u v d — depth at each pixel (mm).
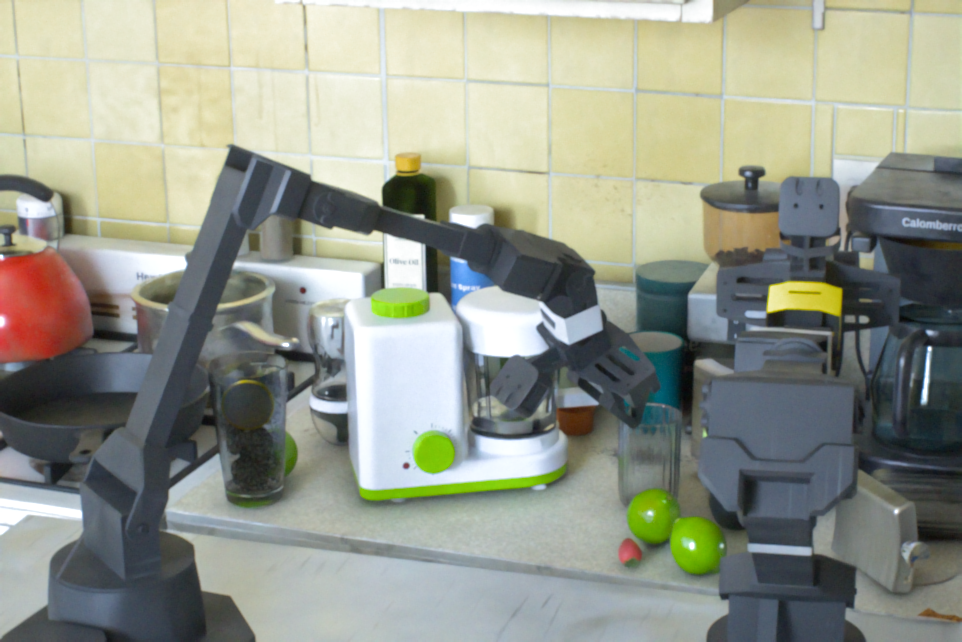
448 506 2058
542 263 1775
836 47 2288
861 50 2278
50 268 2513
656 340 2305
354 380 2039
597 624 1713
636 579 1885
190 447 2216
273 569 1830
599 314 1859
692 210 2410
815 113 2321
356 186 2565
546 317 1870
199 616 1668
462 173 2505
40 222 2675
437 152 2509
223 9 2558
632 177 2427
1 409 2246
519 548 1955
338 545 1994
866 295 1595
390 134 2525
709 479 1196
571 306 1843
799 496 1202
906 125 2287
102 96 2662
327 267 2548
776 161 2354
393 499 2072
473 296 2087
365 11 2488
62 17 2648
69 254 2669
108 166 2690
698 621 1716
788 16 2298
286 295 2566
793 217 1546
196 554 1865
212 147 2625
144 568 1625
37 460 2246
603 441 2231
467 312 2052
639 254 2452
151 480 1608
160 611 1621
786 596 1436
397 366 2015
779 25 2304
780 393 1209
